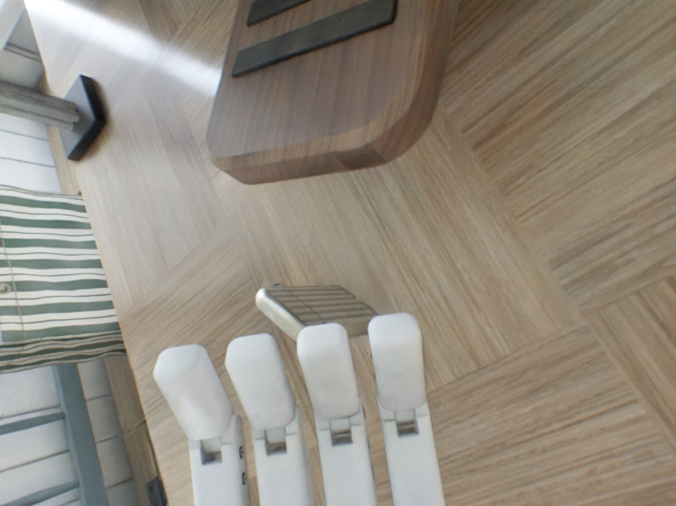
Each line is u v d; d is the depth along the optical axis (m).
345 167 0.152
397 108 0.133
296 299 0.229
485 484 0.225
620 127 0.199
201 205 0.356
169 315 0.373
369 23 0.147
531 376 0.215
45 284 0.760
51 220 0.835
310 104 0.152
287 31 0.175
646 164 0.193
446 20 0.146
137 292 0.399
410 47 0.136
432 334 0.244
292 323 0.211
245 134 0.167
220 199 0.344
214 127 0.180
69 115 0.438
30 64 1.238
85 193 0.457
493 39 0.232
